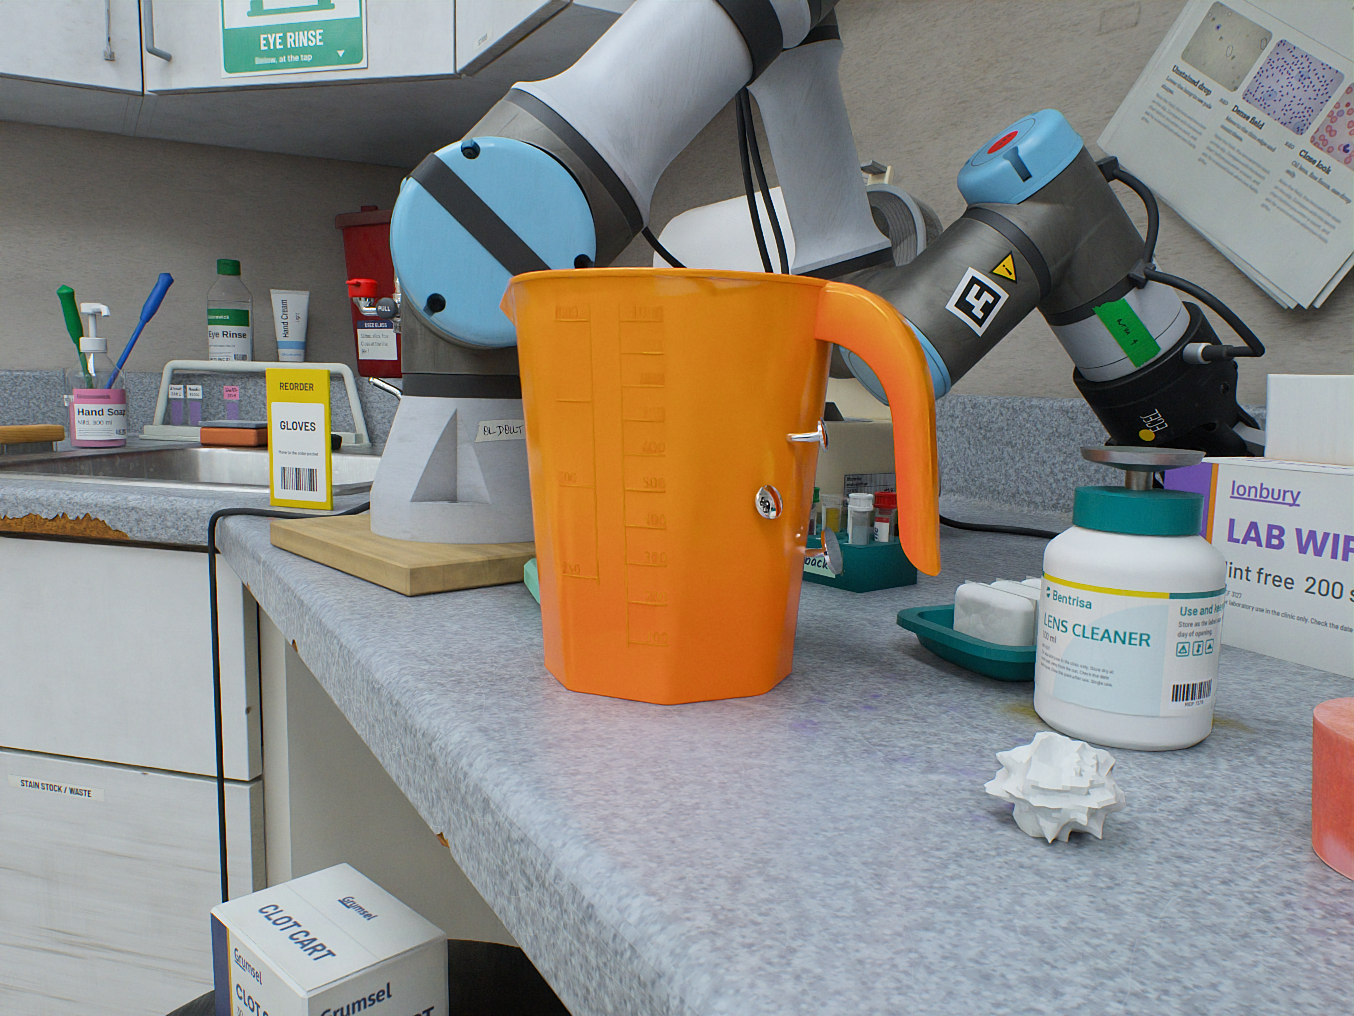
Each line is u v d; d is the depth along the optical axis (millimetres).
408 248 446
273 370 824
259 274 1708
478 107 1376
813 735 326
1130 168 799
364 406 1512
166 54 1309
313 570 576
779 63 594
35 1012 1018
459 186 446
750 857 242
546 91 471
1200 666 315
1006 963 200
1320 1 673
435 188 444
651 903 221
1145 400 566
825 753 311
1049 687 334
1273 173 704
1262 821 269
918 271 533
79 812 972
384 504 594
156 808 948
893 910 219
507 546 573
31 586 955
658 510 338
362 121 1467
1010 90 922
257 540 682
